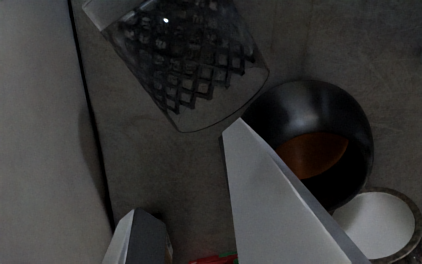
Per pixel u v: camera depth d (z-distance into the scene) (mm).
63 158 251
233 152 70
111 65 270
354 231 303
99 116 295
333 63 268
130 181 334
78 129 278
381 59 266
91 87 281
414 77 273
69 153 262
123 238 83
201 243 380
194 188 338
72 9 249
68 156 260
